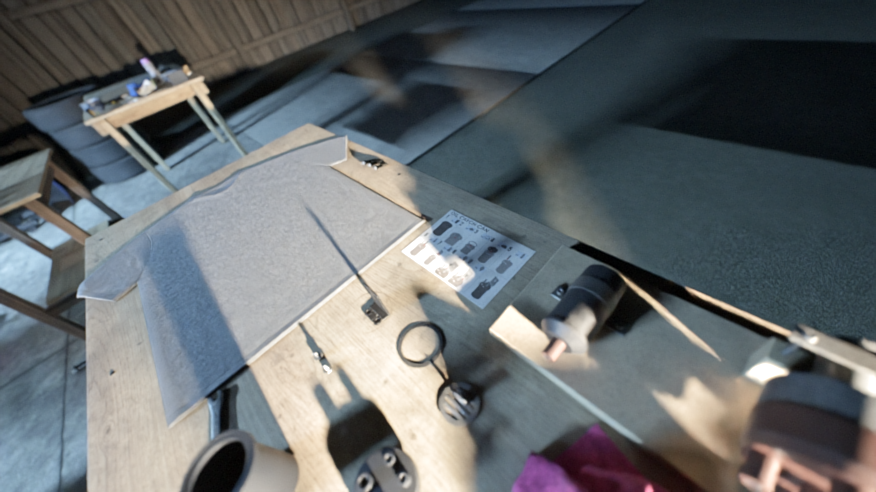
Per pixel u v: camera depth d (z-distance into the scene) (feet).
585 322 1.196
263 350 1.671
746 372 1.108
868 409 0.734
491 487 1.095
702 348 1.214
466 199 2.238
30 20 13.378
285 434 1.355
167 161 11.216
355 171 2.831
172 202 3.118
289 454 1.260
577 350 1.195
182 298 2.074
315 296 1.854
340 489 1.177
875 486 0.649
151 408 1.570
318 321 1.742
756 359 1.081
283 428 1.375
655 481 1.024
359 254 2.034
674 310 1.337
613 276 1.302
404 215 2.223
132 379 1.716
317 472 1.231
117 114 6.962
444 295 1.698
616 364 1.234
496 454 1.158
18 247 8.800
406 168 2.694
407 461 1.151
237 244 2.378
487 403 1.284
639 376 1.190
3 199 4.345
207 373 1.630
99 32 14.783
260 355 1.662
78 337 5.323
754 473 0.780
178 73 7.223
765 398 0.881
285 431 1.364
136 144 10.569
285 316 1.793
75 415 4.632
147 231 2.781
